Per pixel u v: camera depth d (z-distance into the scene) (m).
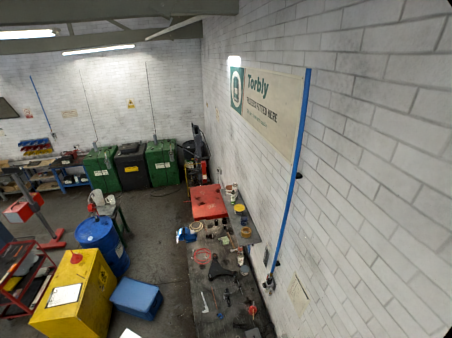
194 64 4.666
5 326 2.291
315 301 0.996
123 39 3.634
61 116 4.544
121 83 4.522
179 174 5.500
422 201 0.448
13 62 3.768
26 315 2.418
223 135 3.087
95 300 2.125
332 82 0.732
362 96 0.602
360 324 0.676
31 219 4.103
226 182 3.314
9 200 4.707
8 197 4.822
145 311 2.296
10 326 2.295
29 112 4.312
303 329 1.139
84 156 5.030
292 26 0.916
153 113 5.048
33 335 2.221
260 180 1.727
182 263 3.303
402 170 0.497
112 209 3.303
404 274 0.504
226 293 1.914
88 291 2.025
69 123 4.674
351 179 0.708
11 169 2.724
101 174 4.748
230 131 2.601
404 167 0.490
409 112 0.457
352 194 0.708
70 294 1.899
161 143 5.153
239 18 1.647
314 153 0.930
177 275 3.100
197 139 4.152
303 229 1.098
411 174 0.471
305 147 1.001
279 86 1.170
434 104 0.398
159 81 4.697
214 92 3.397
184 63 4.609
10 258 2.355
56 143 4.829
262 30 1.255
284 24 0.982
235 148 2.454
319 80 0.808
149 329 2.355
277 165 1.360
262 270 1.917
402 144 0.488
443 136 0.389
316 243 0.975
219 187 3.680
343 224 0.769
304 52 0.870
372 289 0.619
